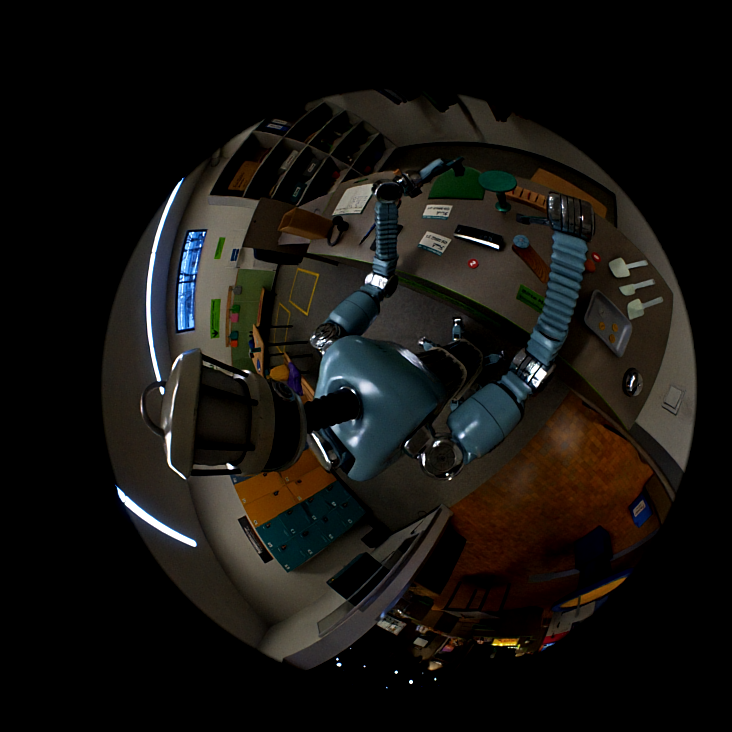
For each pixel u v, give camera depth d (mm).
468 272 433
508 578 1319
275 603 703
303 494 2309
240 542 1275
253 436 142
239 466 137
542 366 274
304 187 881
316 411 281
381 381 335
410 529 1887
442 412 1576
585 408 842
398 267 553
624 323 177
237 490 1691
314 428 286
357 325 484
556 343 229
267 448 153
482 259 397
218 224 1121
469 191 316
